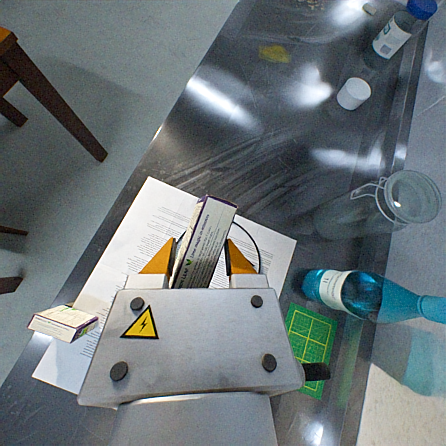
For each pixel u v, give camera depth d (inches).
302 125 23.75
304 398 16.99
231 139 21.99
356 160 23.61
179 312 3.51
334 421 16.01
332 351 18.19
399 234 19.02
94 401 2.58
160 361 2.94
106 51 63.44
